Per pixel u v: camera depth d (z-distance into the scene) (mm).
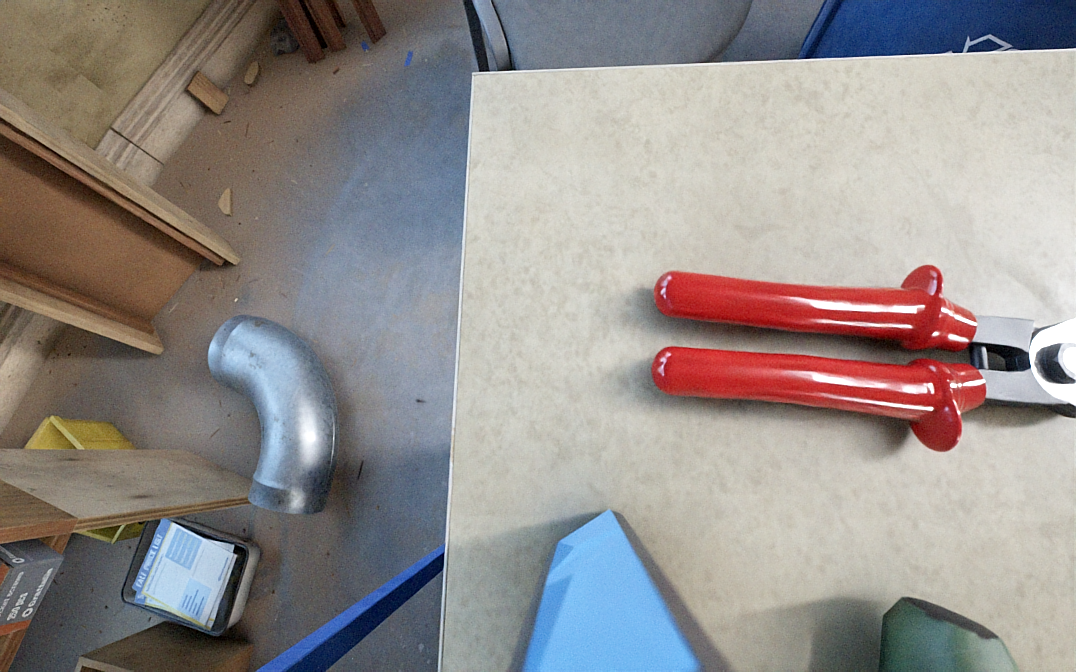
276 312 1116
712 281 162
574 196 193
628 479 165
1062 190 182
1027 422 163
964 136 190
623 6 703
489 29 669
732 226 186
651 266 184
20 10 896
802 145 193
